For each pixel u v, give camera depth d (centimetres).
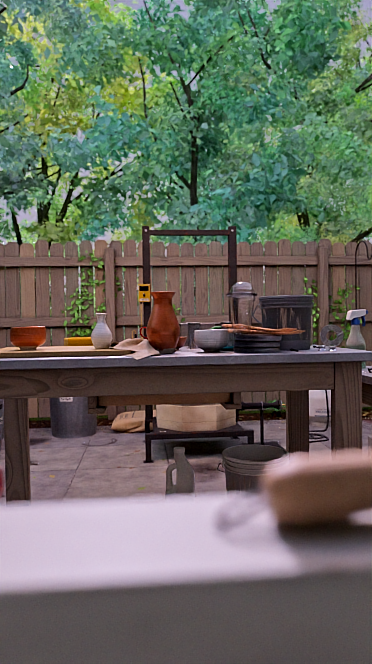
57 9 897.0
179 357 147.5
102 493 278.8
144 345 156.6
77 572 19.2
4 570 19.5
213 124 1281.0
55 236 1397.2
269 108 1177.4
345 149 1207.4
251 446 194.1
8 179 1049.7
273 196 990.0
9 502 195.8
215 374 151.7
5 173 1098.7
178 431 345.1
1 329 491.4
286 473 22.8
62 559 20.3
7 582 18.5
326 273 511.1
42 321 491.0
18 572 19.3
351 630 19.3
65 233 1445.3
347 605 19.2
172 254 505.4
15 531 23.1
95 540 22.0
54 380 147.3
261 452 193.3
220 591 18.8
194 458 348.0
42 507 26.1
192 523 23.7
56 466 333.8
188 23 1210.0
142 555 20.5
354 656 22.0
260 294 514.3
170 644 18.6
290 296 165.0
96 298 499.3
